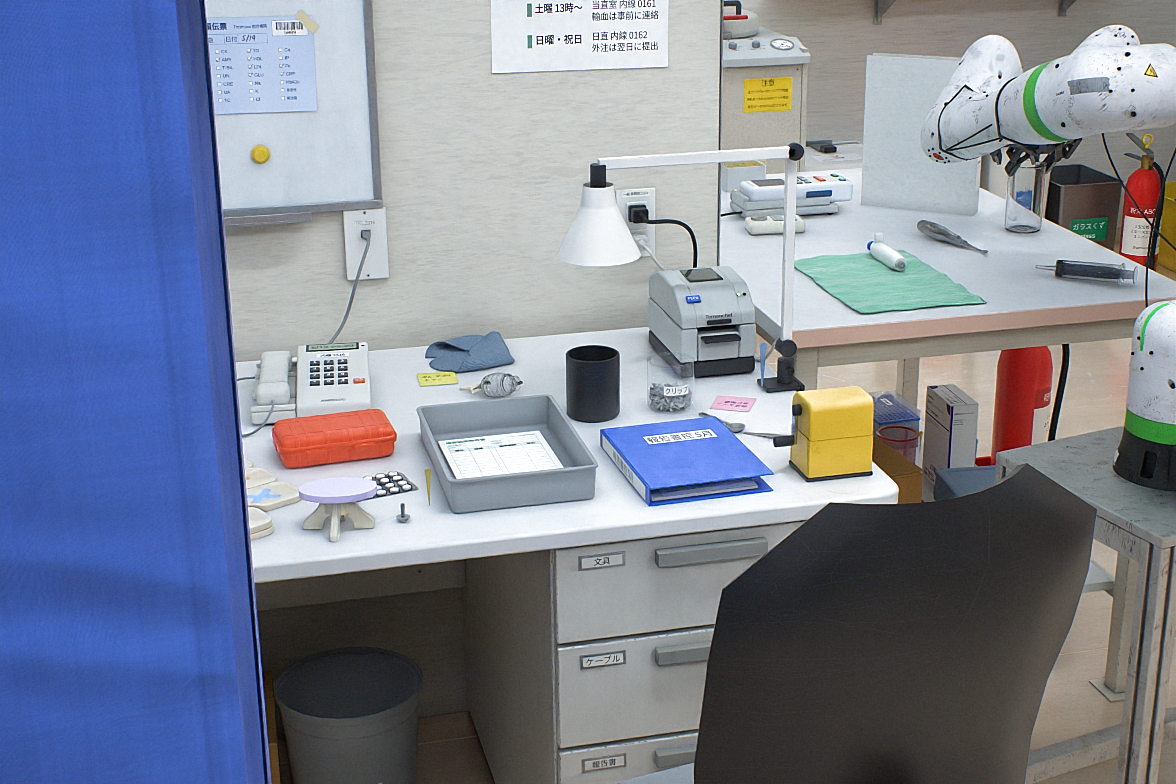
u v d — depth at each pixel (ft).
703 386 8.794
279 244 9.169
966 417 11.399
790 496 7.438
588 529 7.154
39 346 1.421
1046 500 5.300
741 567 7.438
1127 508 7.662
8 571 1.473
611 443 7.826
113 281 1.424
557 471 7.320
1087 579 10.368
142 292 1.435
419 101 9.106
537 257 9.549
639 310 9.803
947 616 5.177
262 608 9.486
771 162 16.906
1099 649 11.024
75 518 1.478
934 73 11.141
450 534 7.099
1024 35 19.362
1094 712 10.287
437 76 9.086
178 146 1.406
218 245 1.649
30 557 1.476
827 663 5.110
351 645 10.038
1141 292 9.616
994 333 9.461
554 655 7.418
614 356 8.378
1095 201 18.970
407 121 9.124
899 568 5.041
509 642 8.482
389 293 9.406
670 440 7.844
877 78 11.320
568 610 7.296
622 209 9.556
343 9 8.810
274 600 9.488
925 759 5.524
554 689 7.474
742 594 5.011
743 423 8.285
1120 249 18.702
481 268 9.489
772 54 16.543
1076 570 5.495
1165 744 9.940
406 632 10.099
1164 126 8.356
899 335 9.178
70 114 1.371
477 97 9.175
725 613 5.047
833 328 9.068
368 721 8.616
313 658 9.221
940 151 9.522
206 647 1.555
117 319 1.435
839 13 18.739
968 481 10.826
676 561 7.288
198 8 1.560
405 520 7.221
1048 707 10.347
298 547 6.993
